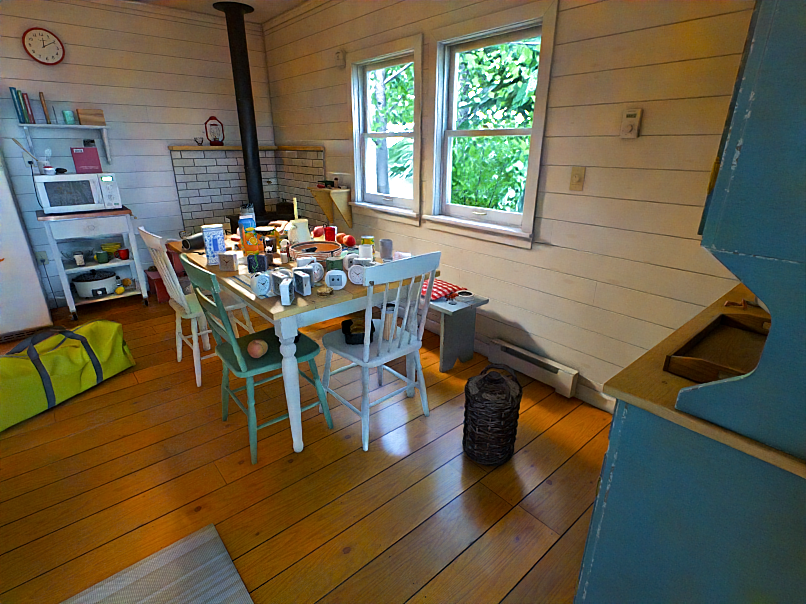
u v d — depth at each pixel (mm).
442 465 1899
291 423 1913
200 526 1591
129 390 2469
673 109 1754
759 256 684
